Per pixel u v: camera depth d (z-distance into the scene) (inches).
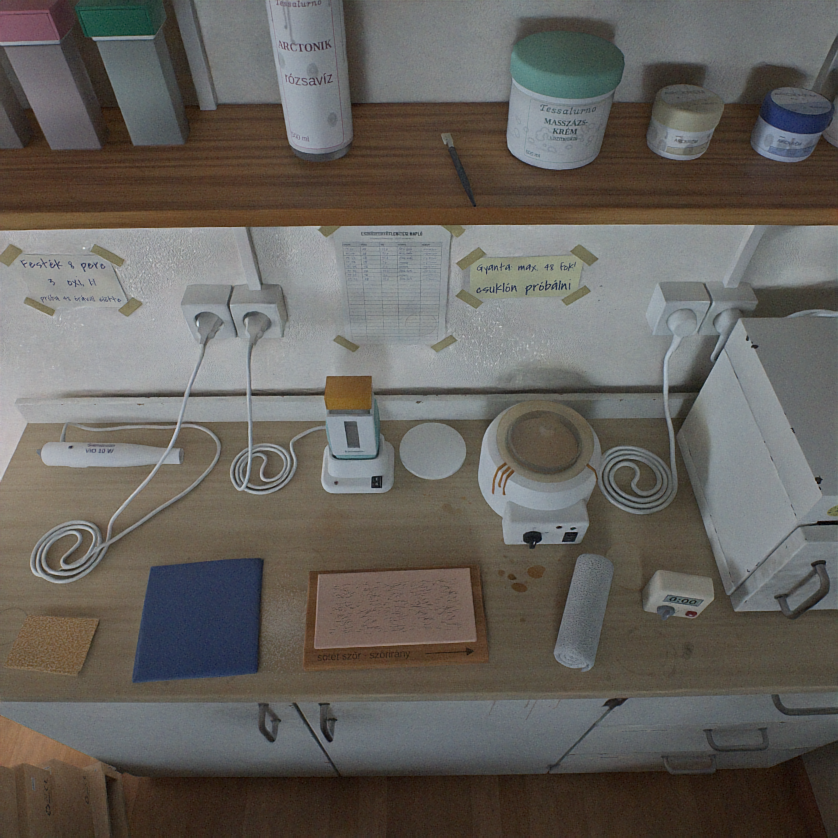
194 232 31.25
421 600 32.48
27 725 38.80
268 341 37.32
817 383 29.07
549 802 56.38
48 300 34.52
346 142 22.99
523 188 22.18
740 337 31.74
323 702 34.40
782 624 32.74
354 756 47.04
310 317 35.85
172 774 53.25
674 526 36.35
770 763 52.92
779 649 31.94
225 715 36.69
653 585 31.83
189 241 31.66
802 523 27.10
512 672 31.30
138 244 31.75
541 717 37.84
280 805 56.21
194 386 40.42
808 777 55.89
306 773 52.99
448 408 40.24
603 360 38.93
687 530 36.19
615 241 31.96
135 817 55.52
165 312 35.40
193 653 31.43
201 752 45.54
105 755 46.51
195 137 24.42
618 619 32.96
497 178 22.57
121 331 36.51
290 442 39.83
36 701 31.18
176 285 33.88
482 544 35.66
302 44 19.81
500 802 56.39
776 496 28.62
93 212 21.35
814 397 28.54
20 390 40.52
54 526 36.30
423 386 40.68
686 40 24.43
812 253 32.61
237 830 54.98
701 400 36.22
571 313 35.83
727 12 23.63
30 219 21.48
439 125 24.97
